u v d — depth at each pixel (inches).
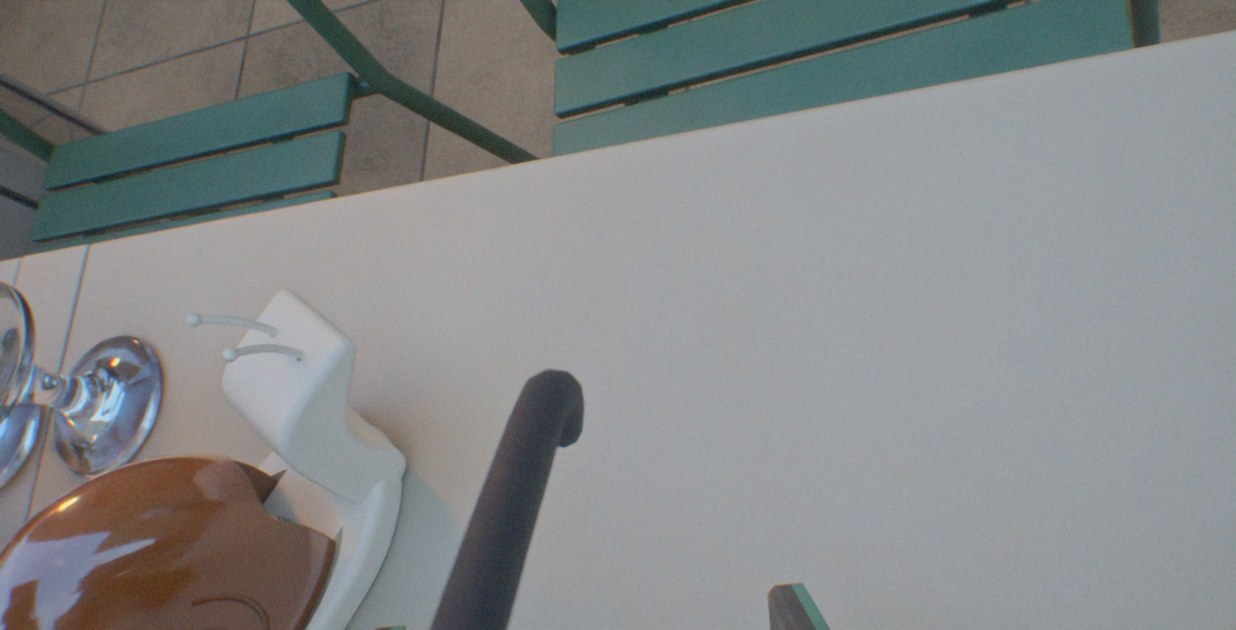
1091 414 11.74
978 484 12.05
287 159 37.17
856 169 13.95
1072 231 12.44
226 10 71.46
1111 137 12.57
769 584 12.78
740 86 29.52
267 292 18.27
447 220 16.91
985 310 12.62
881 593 12.16
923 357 12.78
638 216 15.28
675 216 14.99
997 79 13.45
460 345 16.02
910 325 12.97
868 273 13.43
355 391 16.68
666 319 14.54
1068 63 13.10
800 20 29.30
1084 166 12.61
